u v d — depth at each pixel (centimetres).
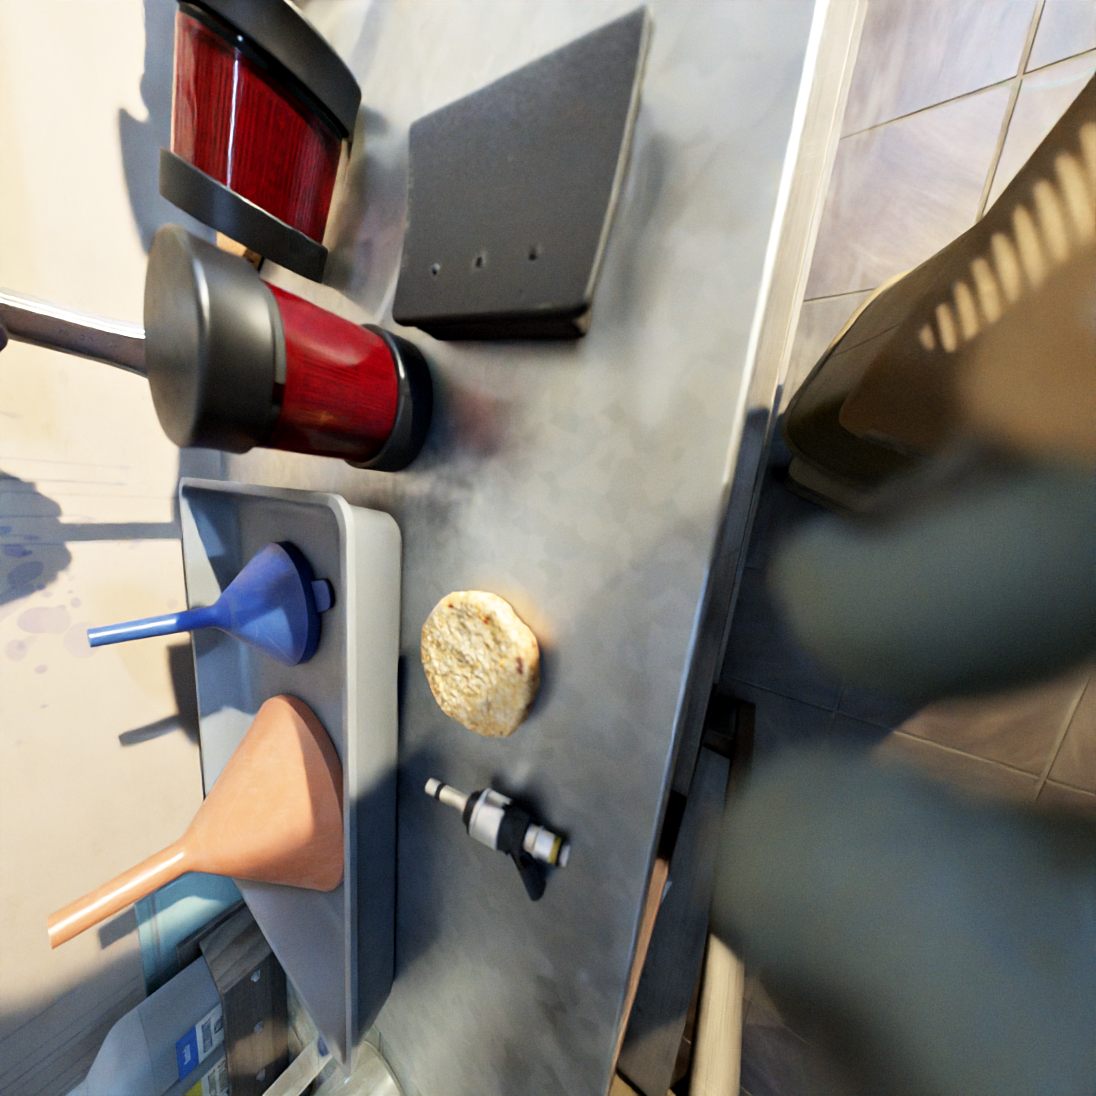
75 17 25.1
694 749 47.8
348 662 17.0
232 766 26.5
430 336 17.3
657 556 12.2
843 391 43.9
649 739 13.0
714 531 11.2
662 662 12.5
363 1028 22.5
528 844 15.3
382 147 17.9
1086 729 59.6
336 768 25.7
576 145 10.6
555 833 15.9
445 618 16.9
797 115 9.2
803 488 63.7
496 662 15.3
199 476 35.1
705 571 11.4
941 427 17.7
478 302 12.9
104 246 27.9
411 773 21.8
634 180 11.5
